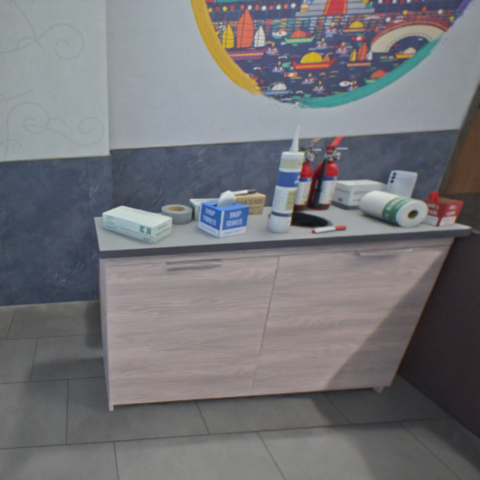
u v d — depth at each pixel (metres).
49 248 1.892
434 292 1.120
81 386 1.387
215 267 1.006
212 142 2.044
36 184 1.741
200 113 1.973
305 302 1.071
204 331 1.103
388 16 1.809
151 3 1.745
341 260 1.013
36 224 1.831
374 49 1.871
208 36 1.815
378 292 1.066
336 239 0.959
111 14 1.758
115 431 1.180
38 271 1.949
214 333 1.108
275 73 1.901
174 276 1.014
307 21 1.804
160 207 2.189
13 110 1.604
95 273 1.969
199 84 1.910
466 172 2.334
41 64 1.529
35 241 1.872
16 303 2.033
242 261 1.002
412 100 1.989
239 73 1.894
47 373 1.470
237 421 1.192
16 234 1.850
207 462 1.057
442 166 2.148
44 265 1.935
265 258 1.000
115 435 1.165
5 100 1.585
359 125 2.036
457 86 1.966
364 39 1.849
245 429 1.160
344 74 1.917
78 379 1.426
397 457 1.041
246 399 1.281
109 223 1.108
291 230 1.021
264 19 1.793
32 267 1.937
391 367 1.201
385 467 1.014
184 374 1.177
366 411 1.203
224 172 2.110
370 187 1.153
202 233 1.037
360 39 1.848
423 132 2.056
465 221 2.486
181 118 1.981
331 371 1.198
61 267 1.944
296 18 1.796
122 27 1.783
